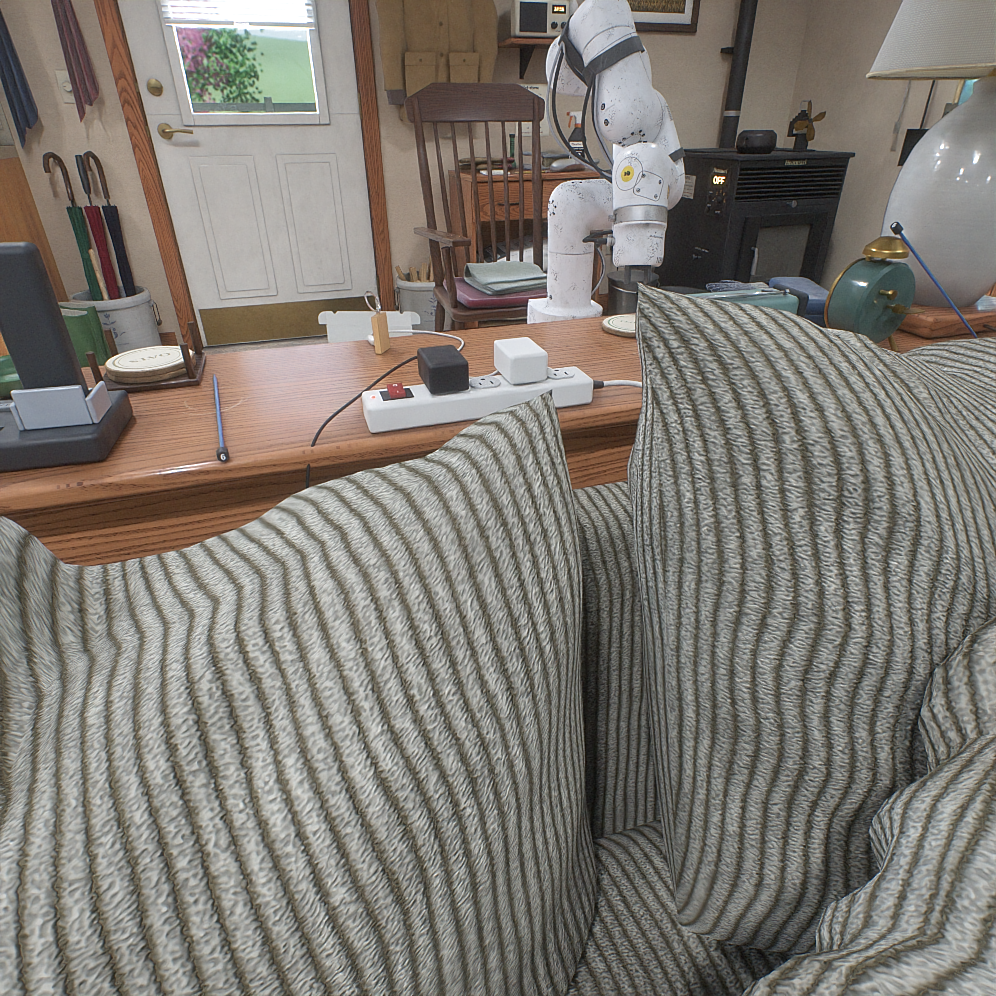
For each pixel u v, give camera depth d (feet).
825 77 10.833
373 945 0.867
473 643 1.039
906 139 9.426
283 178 9.726
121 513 2.054
